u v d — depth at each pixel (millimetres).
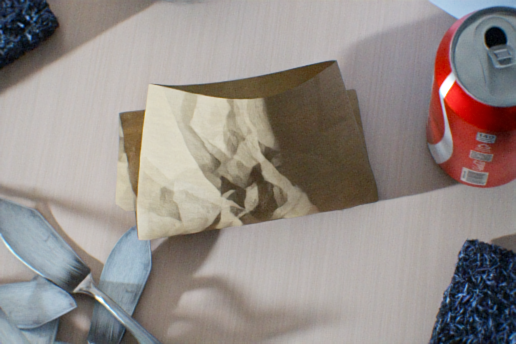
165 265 784
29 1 823
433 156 784
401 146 798
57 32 834
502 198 785
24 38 818
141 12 835
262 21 828
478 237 778
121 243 782
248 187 754
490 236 778
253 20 829
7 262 790
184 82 818
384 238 781
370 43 819
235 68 819
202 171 754
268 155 744
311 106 744
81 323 776
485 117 693
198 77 819
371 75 813
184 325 772
